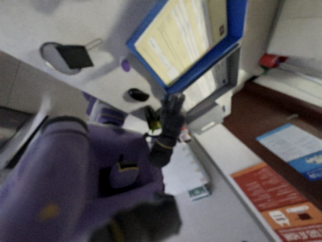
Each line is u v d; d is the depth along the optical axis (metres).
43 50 0.218
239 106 1.875
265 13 1.020
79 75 0.296
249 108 1.762
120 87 0.368
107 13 0.222
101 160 0.356
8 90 0.833
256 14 0.999
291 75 1.462
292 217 1.003
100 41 0.253
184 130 0.692
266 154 1.409
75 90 1.004
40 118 1.114
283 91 1.445
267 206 1.123
